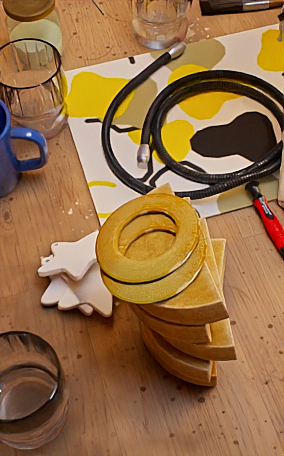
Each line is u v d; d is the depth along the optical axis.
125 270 0.546
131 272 0.543
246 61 0.858
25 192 0.761
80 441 0.612
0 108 0.720
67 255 0.689
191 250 0.539
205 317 0.525
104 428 0.618
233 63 0.856
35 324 0.675
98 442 0.611
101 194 0.753
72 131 0.803
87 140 0.795
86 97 0.831
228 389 0.634
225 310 0.522
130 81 0.830
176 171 0.761
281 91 0.829
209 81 0.827
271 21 0.901
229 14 0.911
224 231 0.727
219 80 0.841
